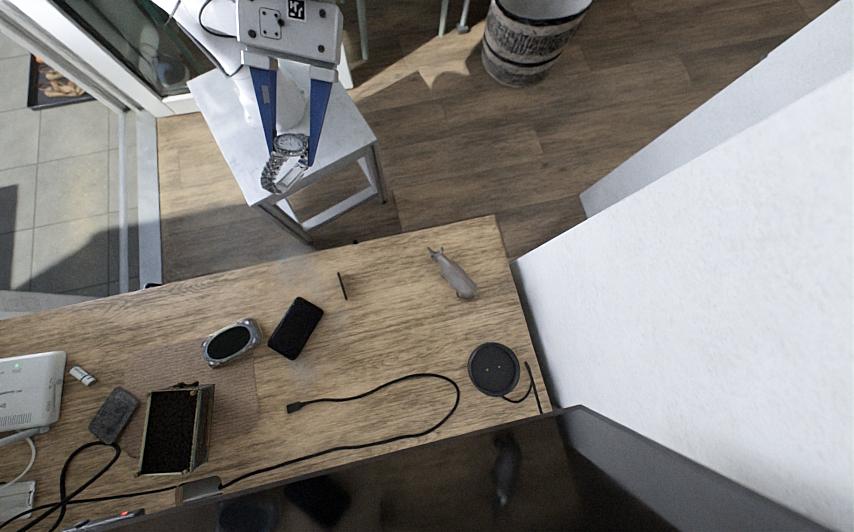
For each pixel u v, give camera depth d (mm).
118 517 273
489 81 1477
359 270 638
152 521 253
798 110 181
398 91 1460
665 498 152
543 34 1209
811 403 205
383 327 612
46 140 1385
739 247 228
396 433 569
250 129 877
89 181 1342
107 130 1399
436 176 1361
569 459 204
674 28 1559
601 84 1478
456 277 581
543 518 157
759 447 244
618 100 1459
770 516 129
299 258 642
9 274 1246
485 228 661
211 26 574
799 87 600
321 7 270
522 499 175
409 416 576
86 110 1422
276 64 311
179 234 1291
